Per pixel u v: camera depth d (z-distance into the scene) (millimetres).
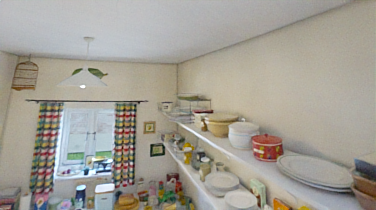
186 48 1935
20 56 2601
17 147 2257
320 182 621
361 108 738
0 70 2166
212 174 1461
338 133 812
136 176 2636
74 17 1009
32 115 2435
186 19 1061
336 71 864
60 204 2084
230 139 1183
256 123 1355
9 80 2379
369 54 736
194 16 1015
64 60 2802
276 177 751
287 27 1192
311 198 584
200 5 872
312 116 951
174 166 2855
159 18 1041
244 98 1530
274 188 1105
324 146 863
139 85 3077
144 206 2253
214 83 2047
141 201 2350
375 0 732
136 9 911
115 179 2424
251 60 1504
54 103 2540
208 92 2157
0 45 1830
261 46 1410
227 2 841
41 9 889
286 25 1191
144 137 2851
